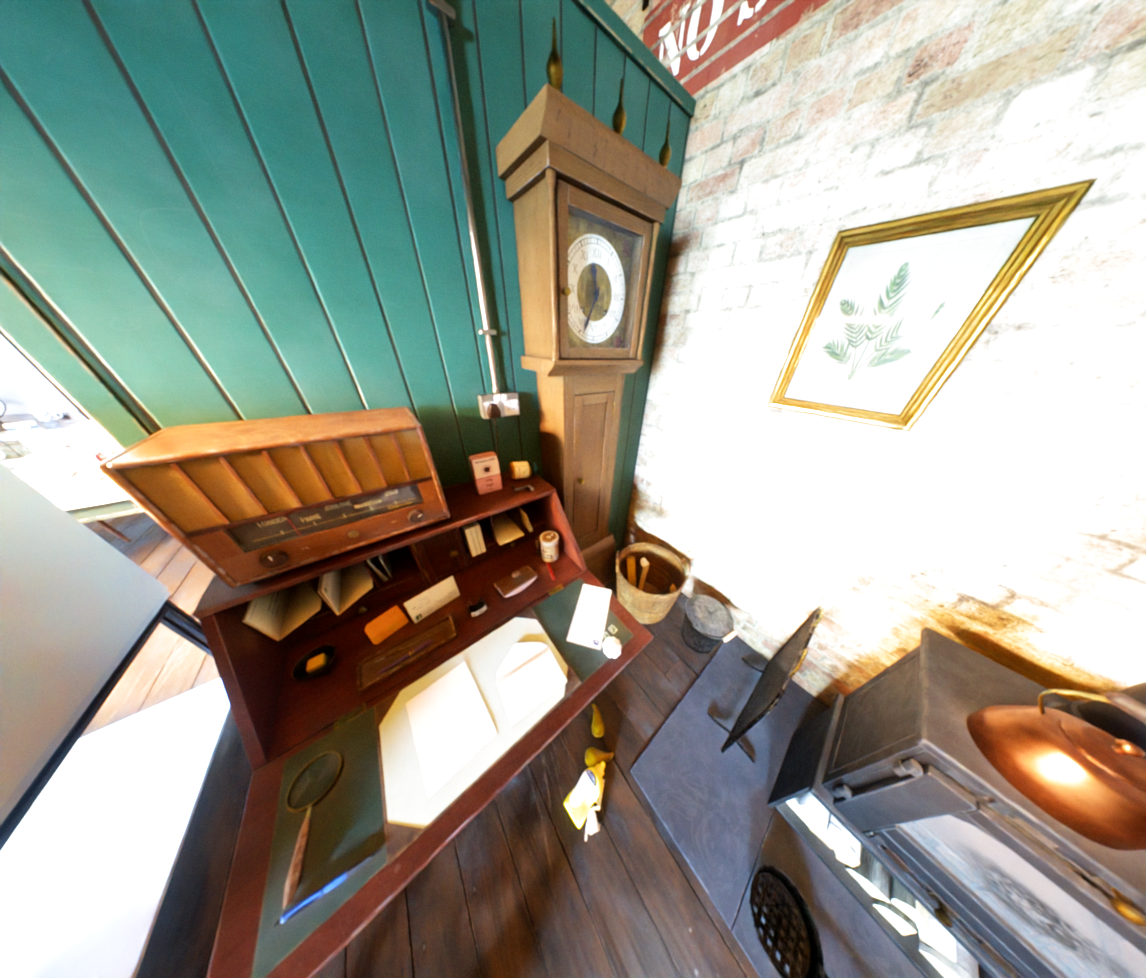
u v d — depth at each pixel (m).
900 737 0.603
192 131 0.450
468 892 0.811
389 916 0.773
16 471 1.473
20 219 0.400
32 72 0.368
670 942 0.757
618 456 1.628
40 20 0.359
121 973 0.588
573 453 1.102
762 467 1.171
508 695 0.649
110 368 0.494
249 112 0.473
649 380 1.502
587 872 0.851
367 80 0.533
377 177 0.593
